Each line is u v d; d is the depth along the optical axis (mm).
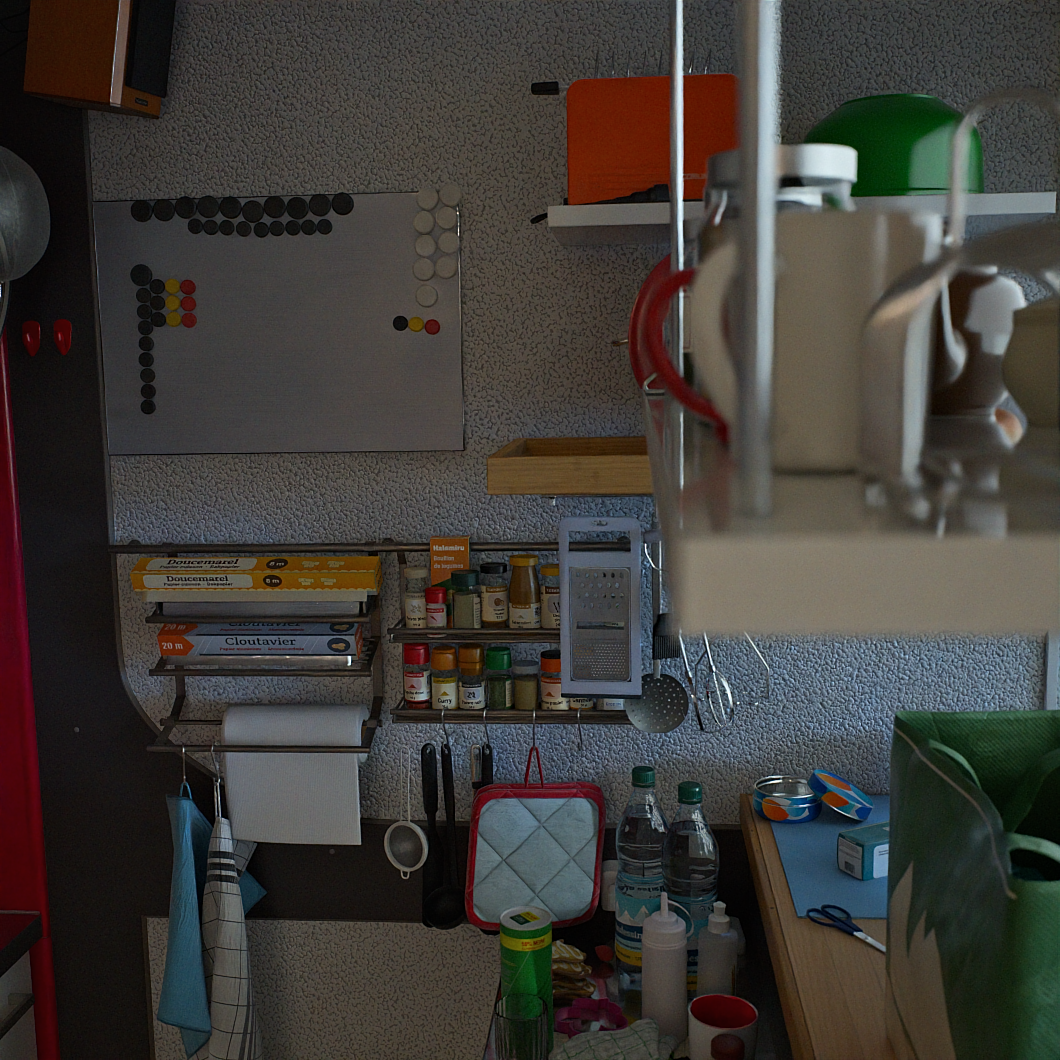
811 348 464
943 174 1570
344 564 1884
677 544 311
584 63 1832
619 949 1787
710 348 450
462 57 1845
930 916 1020
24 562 2001
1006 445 595
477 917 1860
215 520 1973
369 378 1913
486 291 1889
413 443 1921
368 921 2039
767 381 349
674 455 573
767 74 337
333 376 1917
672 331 1007
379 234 1882
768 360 348
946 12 1781
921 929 1034
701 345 451
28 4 1879
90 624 2006
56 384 1956
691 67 1820
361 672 1878
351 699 1995
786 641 1924
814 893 1584
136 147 1903
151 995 2094
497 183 1866
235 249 1903
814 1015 1297
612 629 1746
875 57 1798
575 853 1896
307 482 1952
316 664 1893
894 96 1609
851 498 390
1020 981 832
